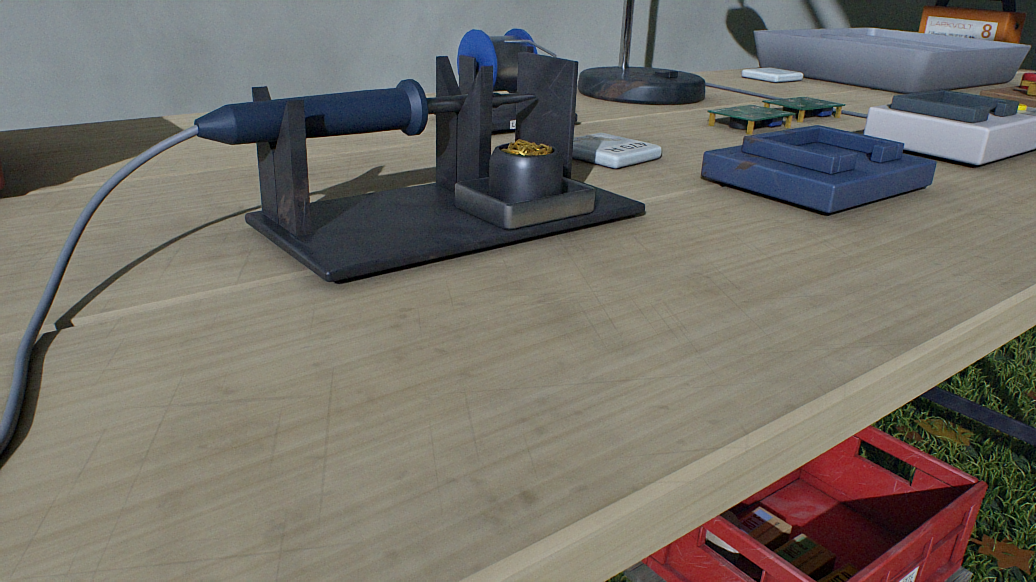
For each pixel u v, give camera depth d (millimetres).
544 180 411
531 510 215
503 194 415
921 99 641
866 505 1304
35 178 497
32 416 247
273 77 896
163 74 821
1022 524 1367
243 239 405
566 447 243
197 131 358
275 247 396
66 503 210
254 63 878
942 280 387
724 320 334
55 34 744
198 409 255
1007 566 1256
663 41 1235
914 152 662
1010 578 1262
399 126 414
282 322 317
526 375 284
